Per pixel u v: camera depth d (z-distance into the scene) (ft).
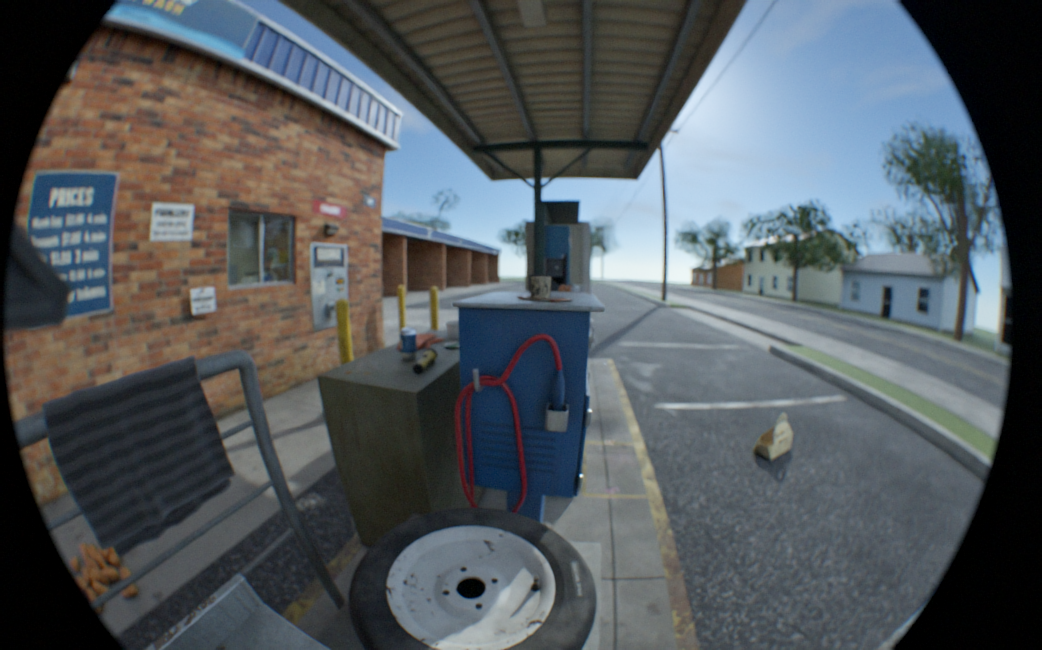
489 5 3.650
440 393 3.284
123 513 0.449
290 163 8.189
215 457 1.249
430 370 3.408
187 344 5.196
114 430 0.562
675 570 2.925
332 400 3.042
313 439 6.293
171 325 4.679
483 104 7.736
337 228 10.889
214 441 1.265
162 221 4.050
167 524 0.783
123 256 3.041
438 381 3.230
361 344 13.427
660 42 4.166
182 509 0.937
